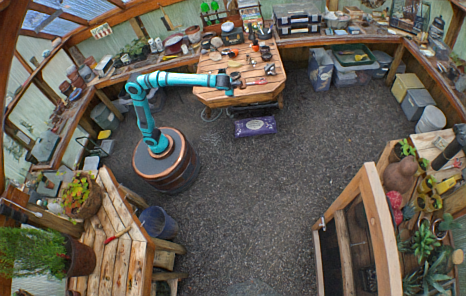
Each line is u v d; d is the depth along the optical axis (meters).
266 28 1.862
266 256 1.503
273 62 1.622
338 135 1.984
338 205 0.842
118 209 1.169
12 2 0.371
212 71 1.707
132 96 1.212
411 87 1.772
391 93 2.122
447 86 1.098
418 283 0.510
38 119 1.845
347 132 1.981
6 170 1.351
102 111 2.559
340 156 1.853
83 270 0.859
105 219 1.143
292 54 2.570
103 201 1.227
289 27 1.761
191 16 2.138
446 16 1.129
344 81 2.244
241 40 1.874
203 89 1.604
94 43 2.328
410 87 1.776
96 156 2.322
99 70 2.174
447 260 0.522
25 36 1.538
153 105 2.681
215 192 1.943
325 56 2.244
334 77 2.430
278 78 1.493
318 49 2.280
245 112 2.255
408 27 1.514
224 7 2.049
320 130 2.074
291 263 1.426
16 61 1.473
